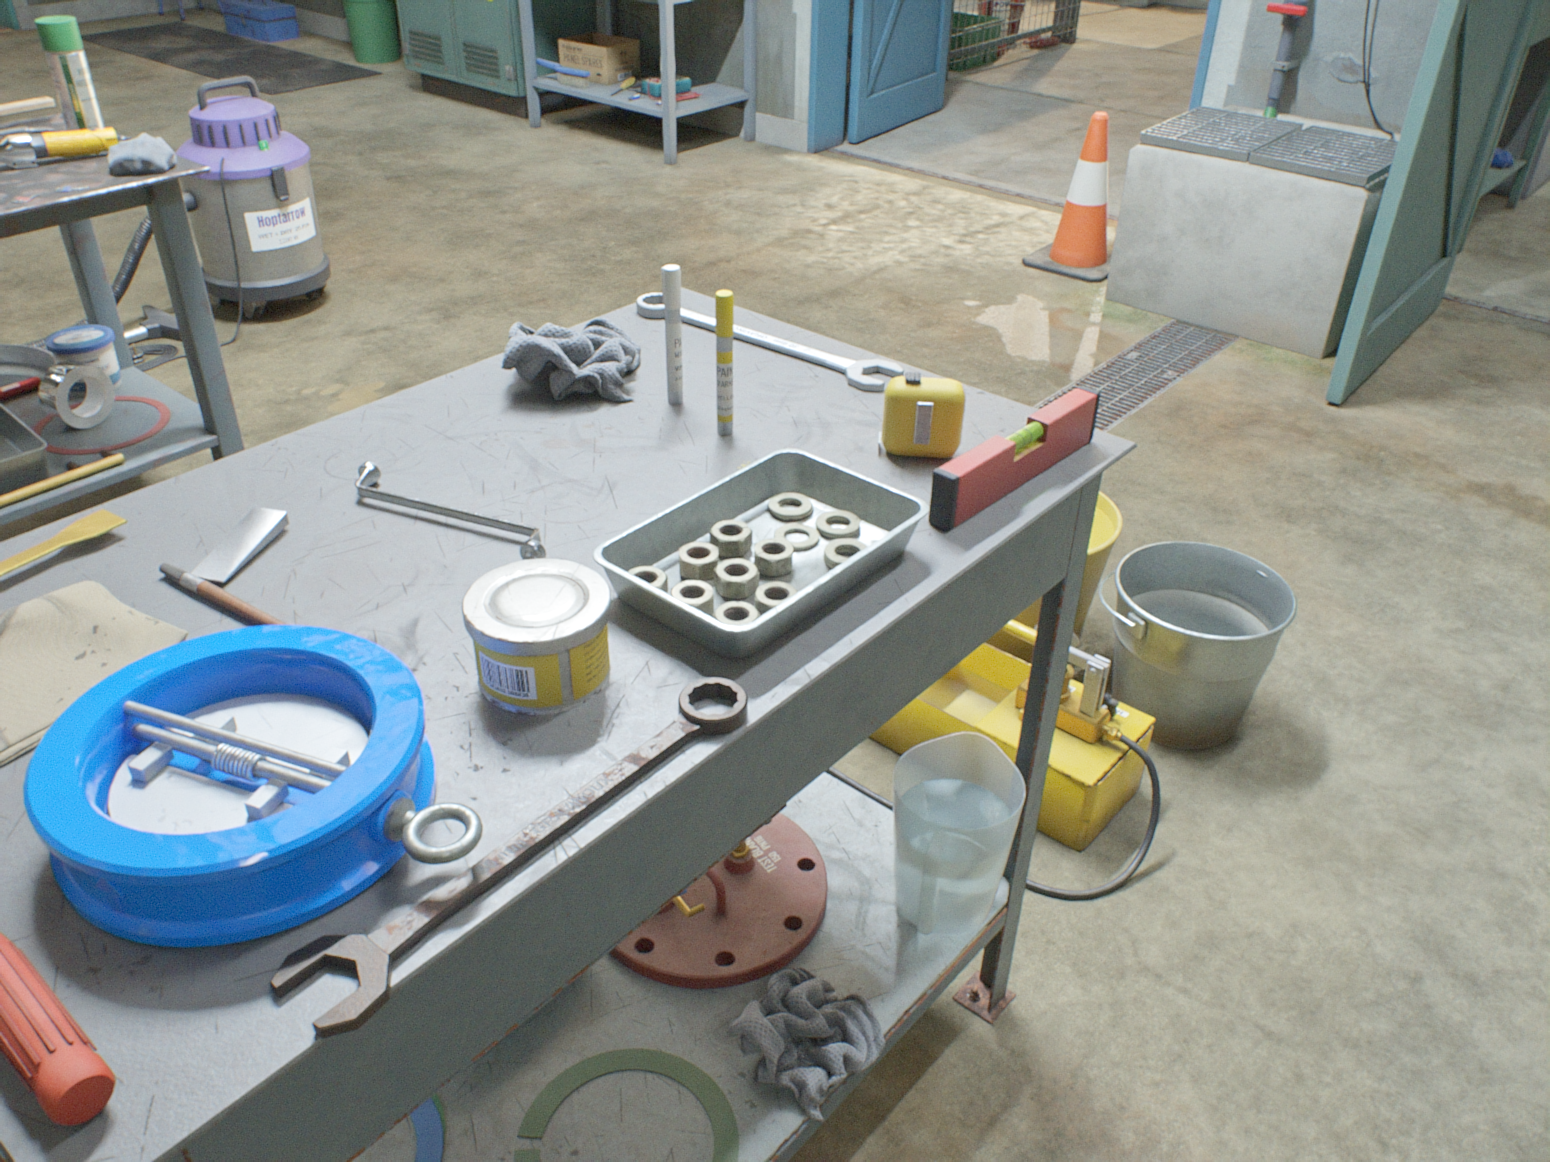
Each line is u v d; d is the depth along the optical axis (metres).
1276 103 3.635
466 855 0.692
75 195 2.021
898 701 1.034
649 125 5.250
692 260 3.892
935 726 1.914
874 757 1.994
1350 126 3.565
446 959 0.708
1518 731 2.064
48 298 3.571
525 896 0.709
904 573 0.982
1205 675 1.910
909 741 1.968
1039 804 1.422
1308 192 3.157
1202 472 2.790
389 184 4.517
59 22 2.180
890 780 1.950
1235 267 3.360
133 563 0.982
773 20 4.773
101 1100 0.584
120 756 0.751
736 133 5.121
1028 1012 1.596
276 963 0.664
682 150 4.935
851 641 0.907
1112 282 3.616
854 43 4.813
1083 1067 1.530
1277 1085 1.513
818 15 4.629
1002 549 1.077
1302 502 2.684
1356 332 2.959
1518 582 2.435
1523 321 3.552
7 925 0.683
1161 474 2.781
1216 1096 1.499
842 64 4.837
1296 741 2.037
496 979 0.752
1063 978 1.640
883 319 3.510
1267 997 1.619
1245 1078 1.520
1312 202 3.161
